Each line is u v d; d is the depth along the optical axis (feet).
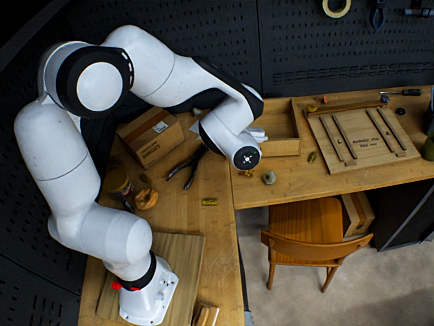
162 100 1.686
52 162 1.271
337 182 3.134
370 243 5.571
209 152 3.713
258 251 5.911
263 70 3.786
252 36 3.375
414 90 3.822
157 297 2.362
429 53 3.520
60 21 2.842
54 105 1.255
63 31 2.912
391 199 4.526
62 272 2.444
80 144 1.402
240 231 6.278
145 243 1.703
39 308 1.996
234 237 2.907
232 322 2.358
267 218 6.383
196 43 3.414
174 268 2.713
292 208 4.804
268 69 3.777
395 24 3.196
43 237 2.273
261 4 3.042
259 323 4.949
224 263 2.740
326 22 3.225
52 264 2.321
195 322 2.336
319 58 3.650
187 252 2.808
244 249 5.989
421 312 4.419
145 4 2.952
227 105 2.202
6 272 1.737
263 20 3.207
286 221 4.666
